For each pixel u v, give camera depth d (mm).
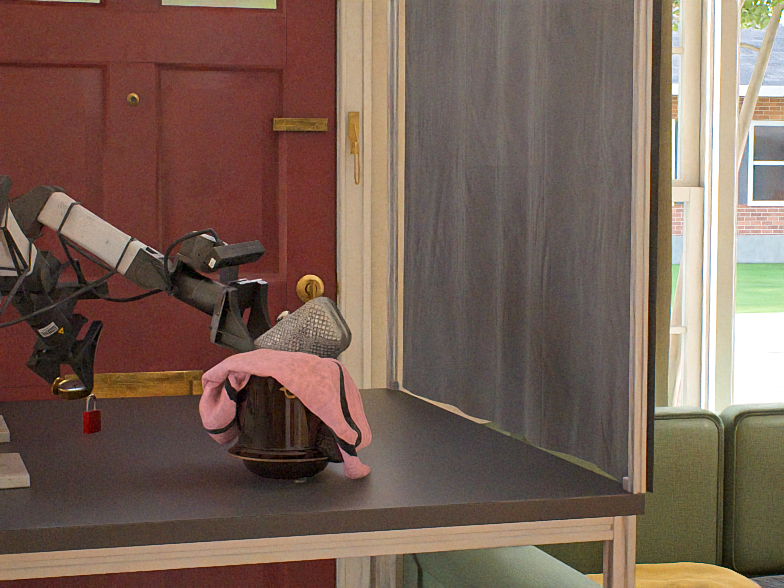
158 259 2788
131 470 2543
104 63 3543
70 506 2264
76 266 2825
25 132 3506
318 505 2276
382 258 3750
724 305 4038
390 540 2282
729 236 4029
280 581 3745
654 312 2359
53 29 3505
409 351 3486
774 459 3644
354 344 3731
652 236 2359
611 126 2506
